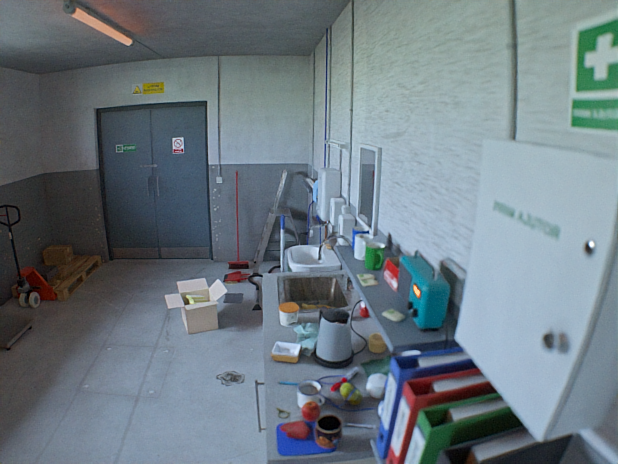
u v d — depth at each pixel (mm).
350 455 1054
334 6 2404
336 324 1479
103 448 1865
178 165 4808
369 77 1958
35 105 4079
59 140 4366
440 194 1198
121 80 4281
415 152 1395
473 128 963
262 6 2417
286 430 1147
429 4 1133
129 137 4617
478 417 611
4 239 3540
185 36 3207
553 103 623
